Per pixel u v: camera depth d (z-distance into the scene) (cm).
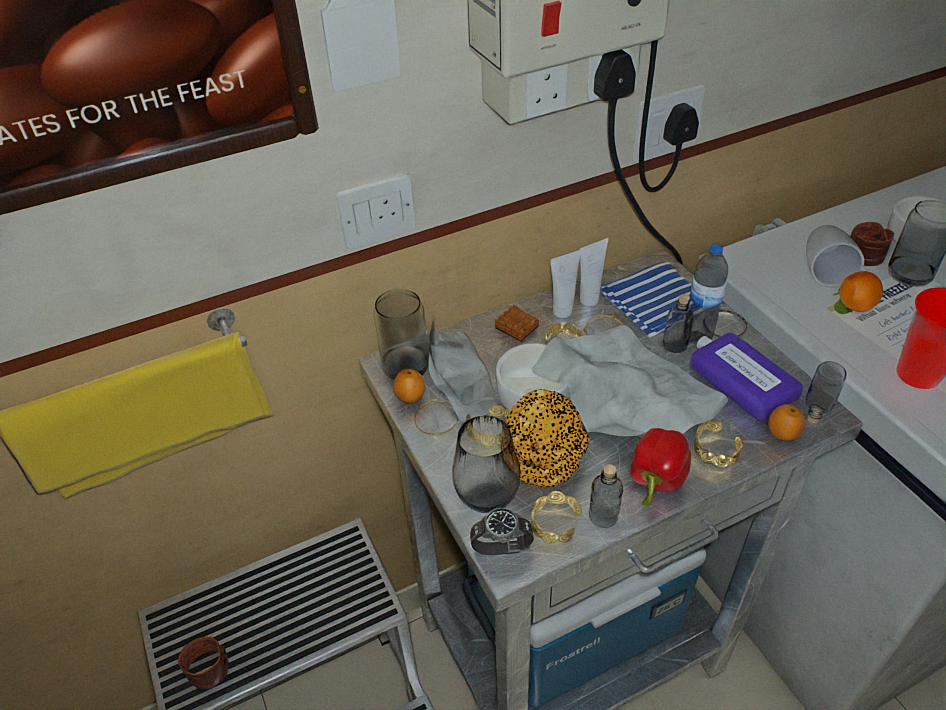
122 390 104.0
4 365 102.1
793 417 109.3
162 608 140.2
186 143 93.6
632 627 150.2
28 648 137.0
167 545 136.8
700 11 117.5
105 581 135.4
